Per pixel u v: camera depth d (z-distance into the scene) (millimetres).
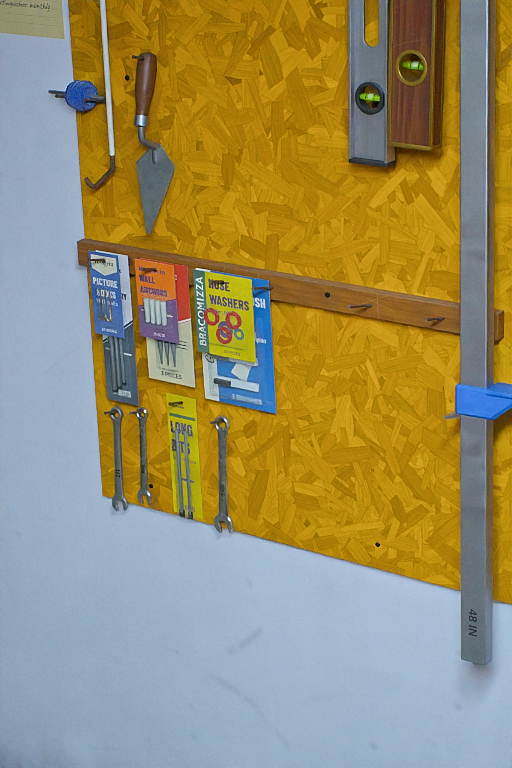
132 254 2629
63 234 2734
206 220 2556
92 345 2759
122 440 2789
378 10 2291
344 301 2444
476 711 2587
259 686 2812
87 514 2903
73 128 2654
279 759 2840
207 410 2671
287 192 2462
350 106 2301
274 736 2830
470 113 2183
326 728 2762
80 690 3051
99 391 2782
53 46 2624
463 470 2336
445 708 2617
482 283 2241
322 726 2765
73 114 2645
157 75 2521
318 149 2410
